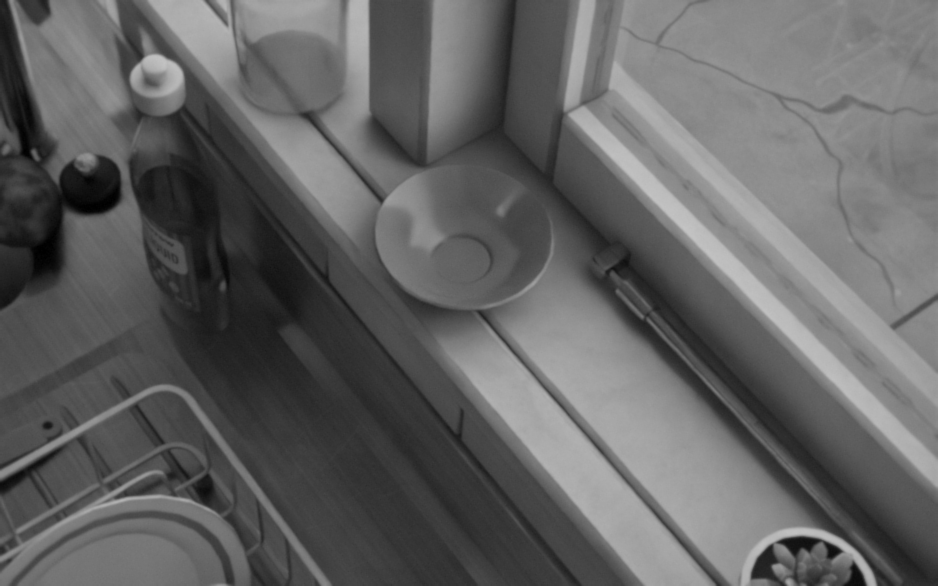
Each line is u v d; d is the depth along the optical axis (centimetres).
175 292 113.4
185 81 113.9
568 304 91.5
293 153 96.8
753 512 84.6
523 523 99.6
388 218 91.1
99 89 129.6
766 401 87.3
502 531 102.4
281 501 110.2
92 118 128.6
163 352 116.7
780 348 83.3
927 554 81.3
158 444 112.4
